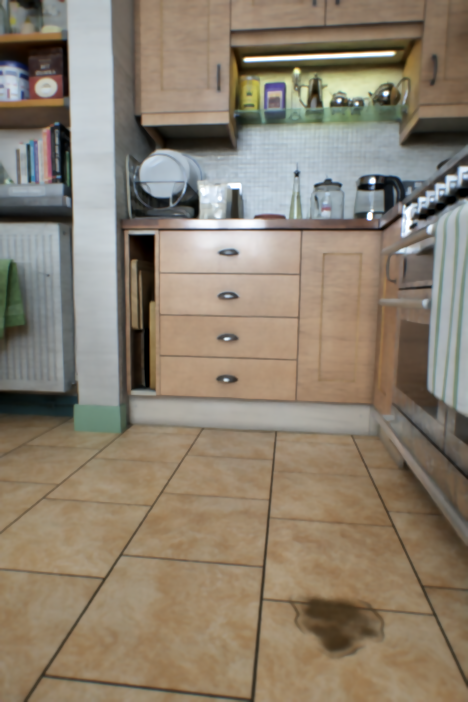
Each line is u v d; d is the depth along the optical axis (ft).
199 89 6.384
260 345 6.202
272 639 2.531
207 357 6.315
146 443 5.859
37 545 3.440
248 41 6.296
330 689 2.213
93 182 5.932
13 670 2.296
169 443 5.876
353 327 6.051
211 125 6.492
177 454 5.473
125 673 2.287
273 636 2.554
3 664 2.332
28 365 6.691
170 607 2.778
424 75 6.029
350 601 2.860
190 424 6.595
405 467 5.166
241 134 7.434
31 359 6.654
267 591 2.944
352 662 2.380
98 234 6.011
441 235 2.814
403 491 4.516
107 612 2.725
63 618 2.670
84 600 2.831
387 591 2.964
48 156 5.957
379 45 6.540
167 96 6.445
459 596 2.926
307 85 6.899
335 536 3.640
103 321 6.154
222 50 6.283
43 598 2.842
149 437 6.110
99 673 2.285
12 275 6.213
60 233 6.411
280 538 3.596
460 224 2.514
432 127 6.855
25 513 3.938
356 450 5.719
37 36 5.764
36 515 3.905
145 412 6.652
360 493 4.453
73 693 2.168
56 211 6.302
